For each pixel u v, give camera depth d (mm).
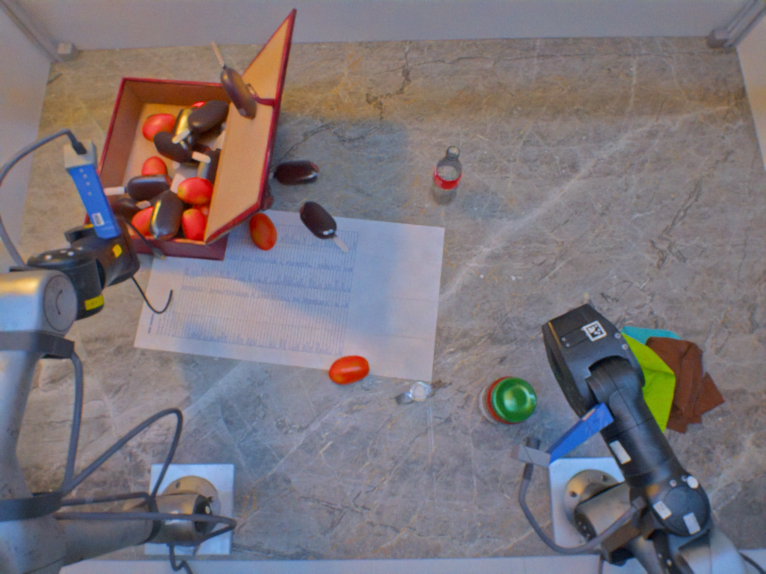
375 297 999
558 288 999
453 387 954
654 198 1045
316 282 1009
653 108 1098
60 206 1058
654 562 699
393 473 917
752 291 992
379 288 1004
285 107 1110
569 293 996
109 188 974
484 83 1119
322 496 908
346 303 997
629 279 1002
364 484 912
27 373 478
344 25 1103
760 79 1063
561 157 1071
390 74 1128
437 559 882
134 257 766
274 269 1017
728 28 1113
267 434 937
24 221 1051
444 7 1059
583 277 1004
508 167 1067
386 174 1066
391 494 908
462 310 991
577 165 1066
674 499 583
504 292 999
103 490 915
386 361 967
